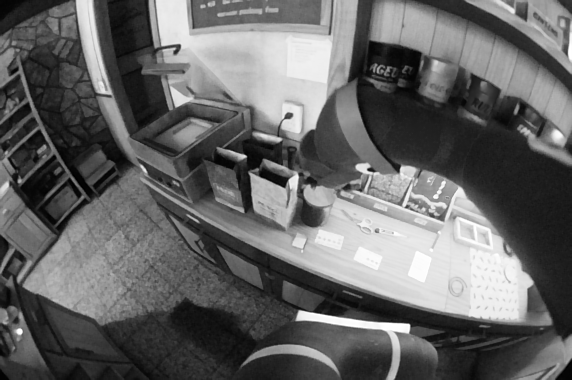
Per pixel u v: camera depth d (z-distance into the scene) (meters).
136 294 1.169
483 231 0.608
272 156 0.667
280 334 0.209
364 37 0.439
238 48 0.709
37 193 1.171
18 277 0.749
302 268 0.603
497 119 0.405
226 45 0.719
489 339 0.431
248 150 0.693
